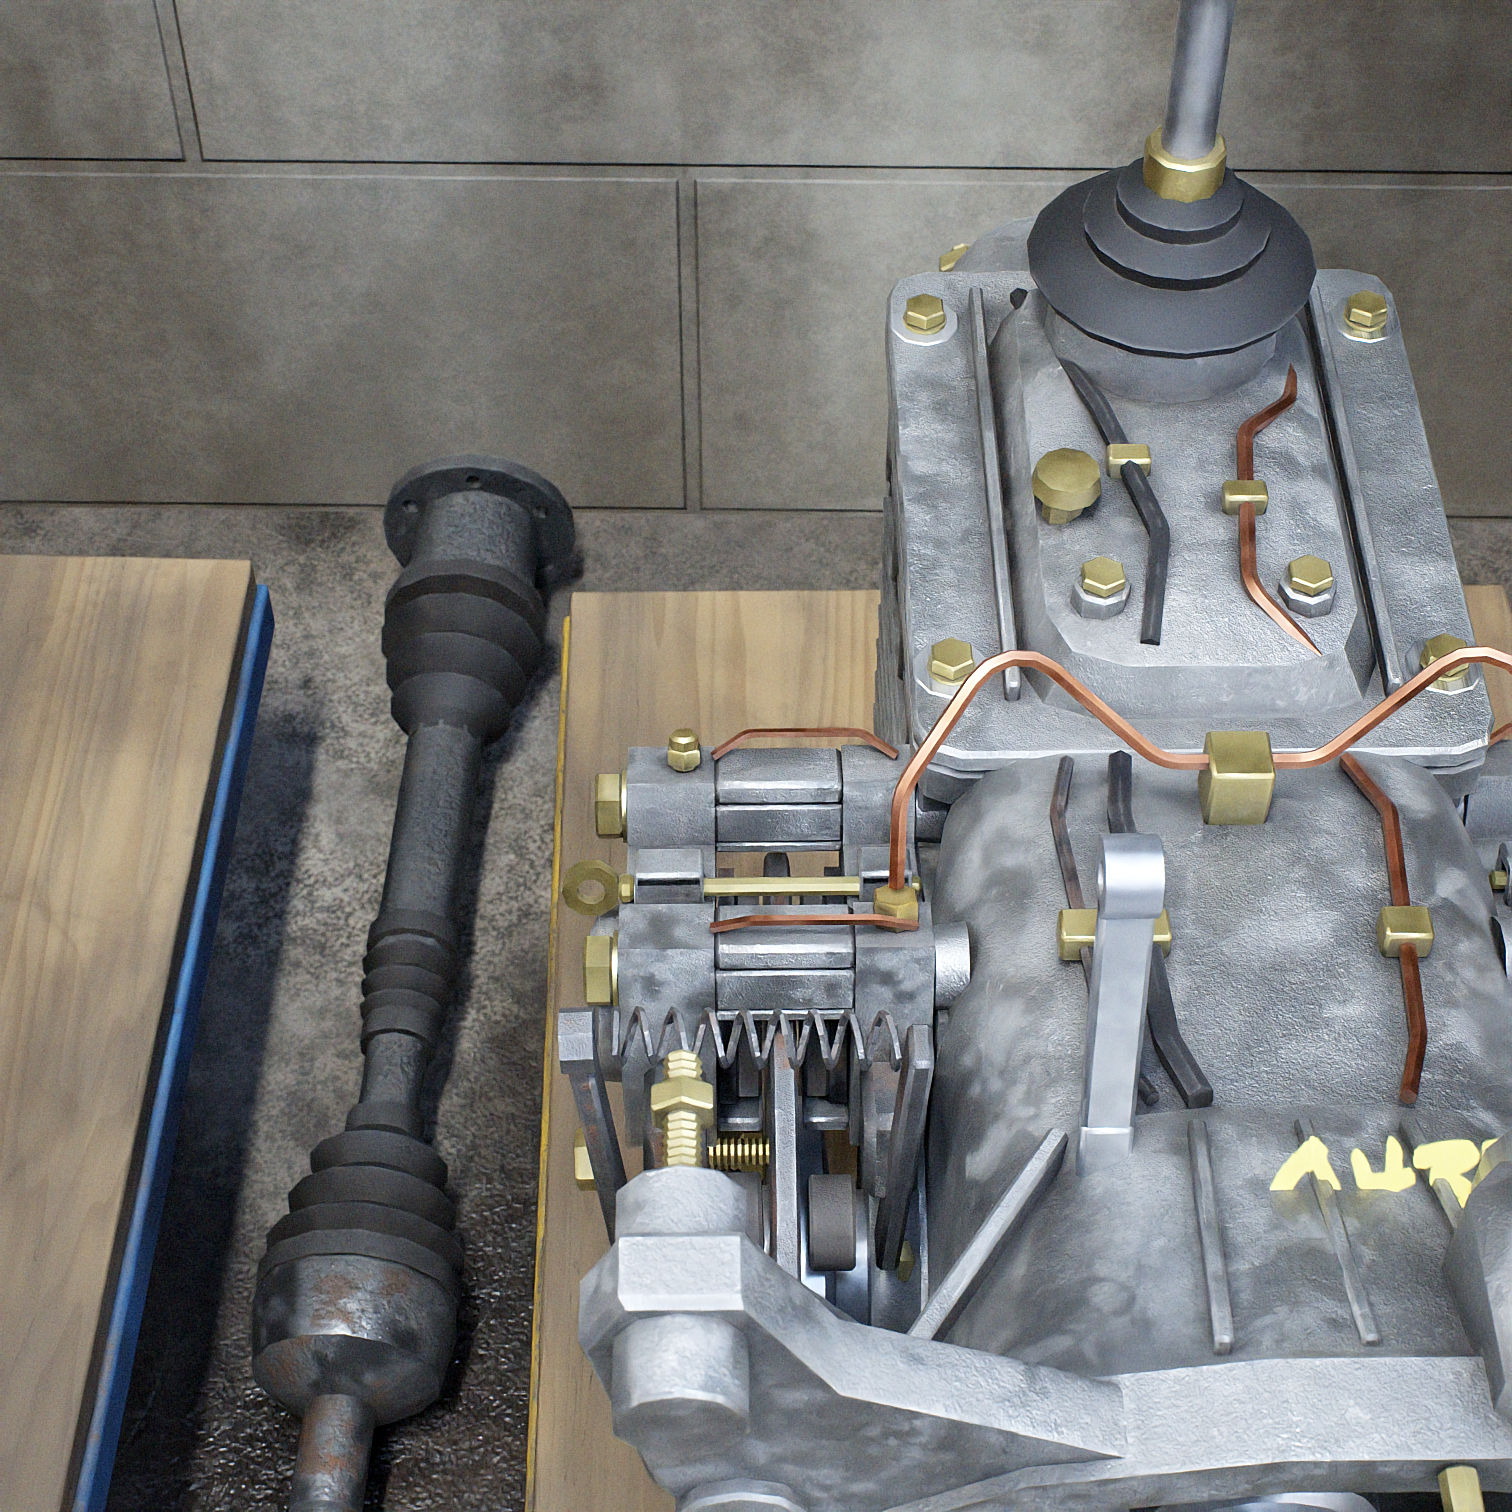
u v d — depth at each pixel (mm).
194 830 1105
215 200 1286
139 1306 1010
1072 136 1252
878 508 1428
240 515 1433
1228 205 798
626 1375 510
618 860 1095
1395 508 823
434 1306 1073
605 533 1425
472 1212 1170
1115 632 766
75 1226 990
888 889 727
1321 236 1293
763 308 1330
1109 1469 558
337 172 1273
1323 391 853
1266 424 813
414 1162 1120
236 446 1402
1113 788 731
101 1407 965
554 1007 1051
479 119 1249
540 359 1356
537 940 1260
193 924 1097
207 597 1185
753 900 792
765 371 1360
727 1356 511
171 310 1336
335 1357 1052
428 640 1280
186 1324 1136
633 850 796
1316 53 1217
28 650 1166
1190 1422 561
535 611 1312
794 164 1266
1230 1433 558
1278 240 816
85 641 1169
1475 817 798
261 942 1259
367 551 1416
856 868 787
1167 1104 663
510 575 1305
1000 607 788
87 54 1226
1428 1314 584
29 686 1153
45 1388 949
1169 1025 674
